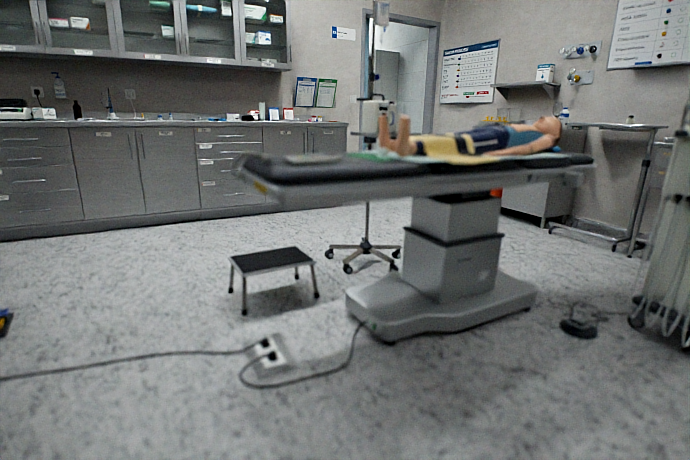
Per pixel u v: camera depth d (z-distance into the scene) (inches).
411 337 66.53
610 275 95.03
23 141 103.94
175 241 113.78
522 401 51.52
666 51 107.79
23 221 108.93
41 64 117.96
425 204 69.38
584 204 136.35
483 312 67.84
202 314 72.56
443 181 55.58
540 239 123.25
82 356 58.78
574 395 52.70
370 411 49.42
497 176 61.09
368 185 49.53
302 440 44.66
